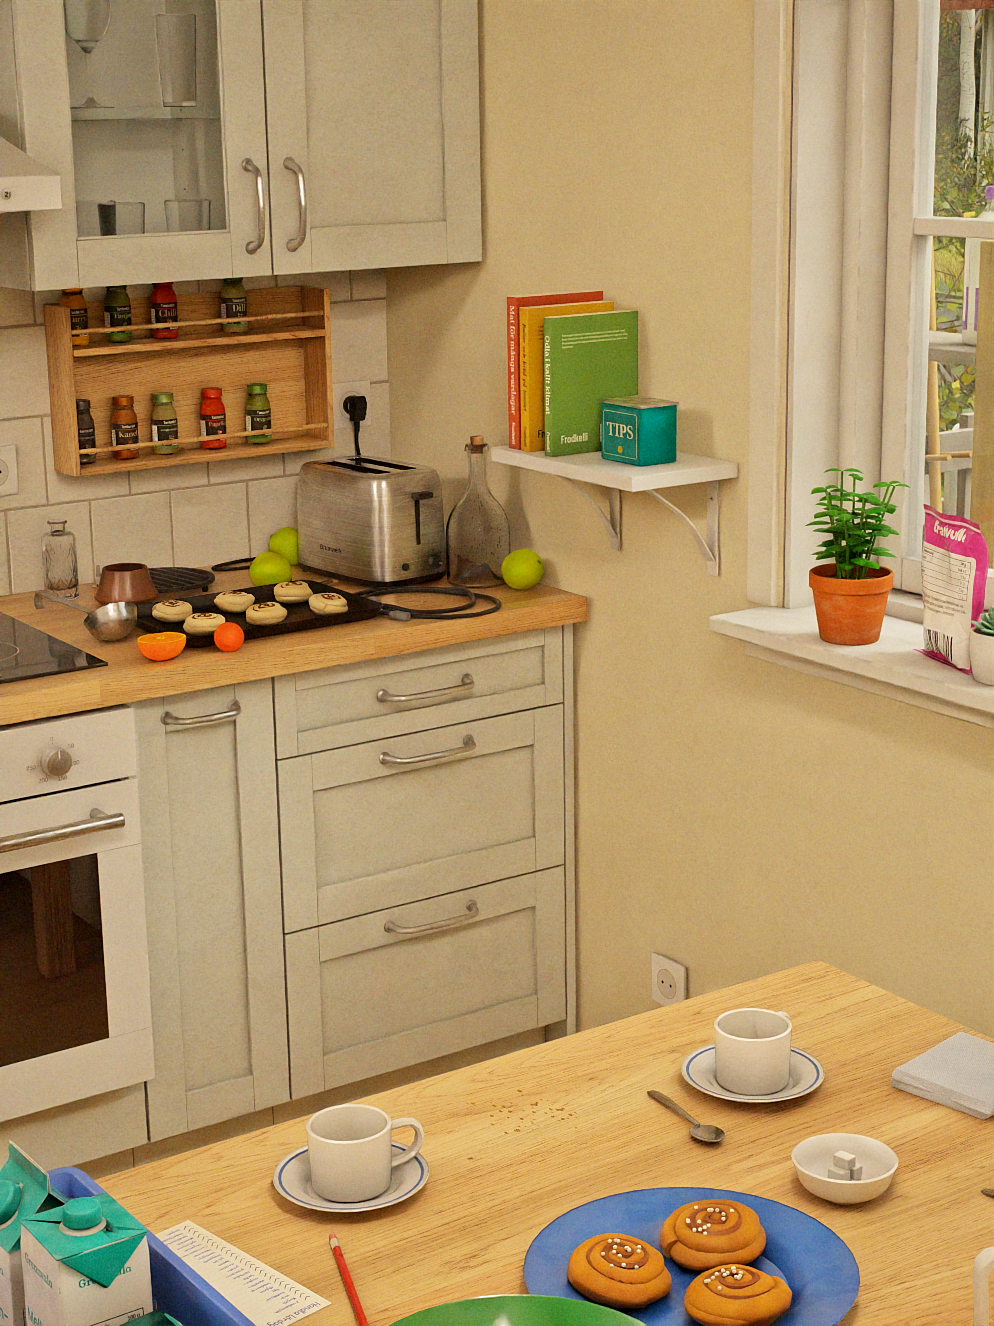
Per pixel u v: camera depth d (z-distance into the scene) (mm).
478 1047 3805
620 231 3404
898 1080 2195
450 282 3824
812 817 3240
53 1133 3291
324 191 3522
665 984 3588
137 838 3224
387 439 4069
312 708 3409
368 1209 1945
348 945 3527
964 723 2949
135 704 3225
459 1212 1973
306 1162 2041
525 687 3630
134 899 3241
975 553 2807
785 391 3144
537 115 3537
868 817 3138
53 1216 1503
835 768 3180
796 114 3039
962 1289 1832
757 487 3212
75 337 3632
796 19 3010
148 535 3833
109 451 3754
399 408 4030
